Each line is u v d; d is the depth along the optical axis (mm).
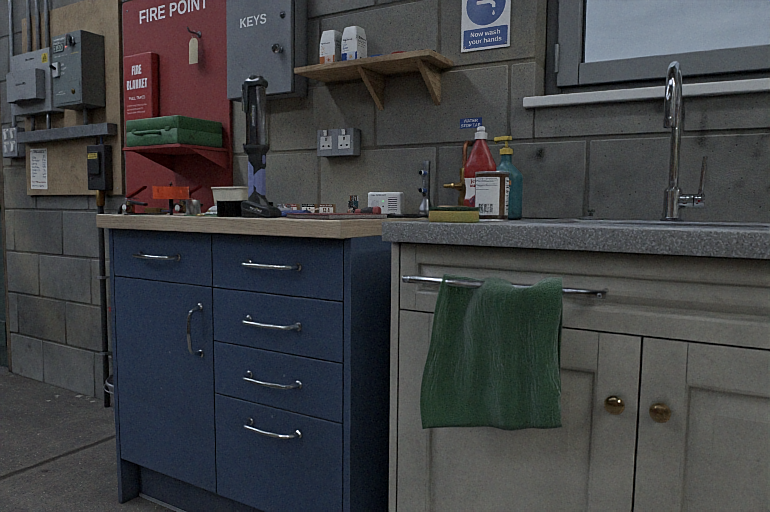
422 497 1245
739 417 934
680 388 975
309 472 1415
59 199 2845
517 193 1481
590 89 1646
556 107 1606
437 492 1232
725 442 946
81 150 2694
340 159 1982
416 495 1252
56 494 1869
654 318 988
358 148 1923
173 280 1618
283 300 1419
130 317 1727
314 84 2021
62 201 2833
